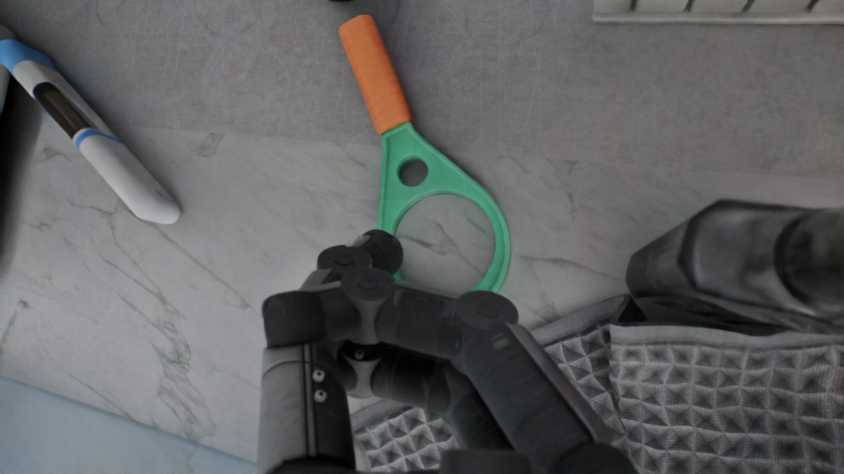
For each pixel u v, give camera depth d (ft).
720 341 0.647
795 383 0.647
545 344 0.771
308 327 0.478
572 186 0.799
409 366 0.533
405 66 0.898
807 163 0.739
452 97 0.872
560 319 0.770
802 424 0.641
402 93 0.852
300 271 0.888
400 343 0.505
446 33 0.887
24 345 1.004
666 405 0.686
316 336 0.485
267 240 0.910
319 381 0.446
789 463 0.631
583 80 0.824
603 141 0.806
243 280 0.912
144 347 0.943
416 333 0.491
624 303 0.705
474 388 0.513
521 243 0.807
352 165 0.888
